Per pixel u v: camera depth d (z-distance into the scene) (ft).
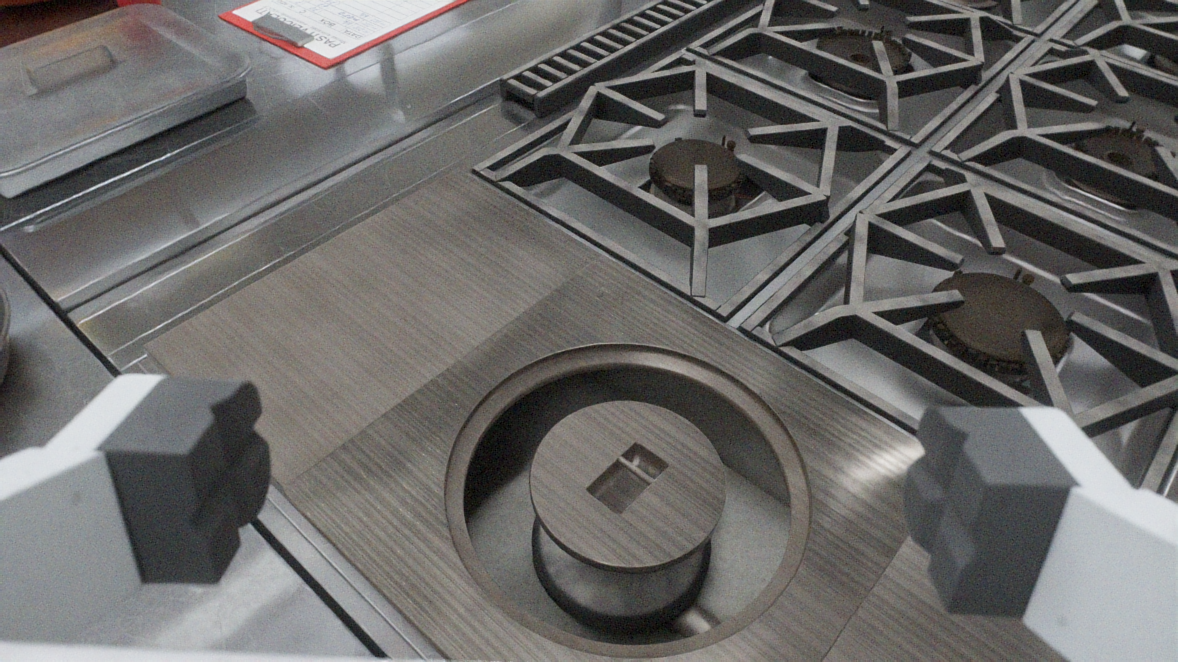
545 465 2.054
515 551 2.417
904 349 2.331
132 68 3.136
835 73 3.487
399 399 2.187
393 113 3.193
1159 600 0.245
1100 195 3.292
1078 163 3.011
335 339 2.333
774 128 3.075
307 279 2.504
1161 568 0.242
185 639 1.745
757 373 2.285
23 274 2.616
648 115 3.118
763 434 2.199
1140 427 2.494
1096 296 2.909
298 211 2.829
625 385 2.799
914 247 2.631
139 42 3.282
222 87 3.104
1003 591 0.286
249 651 1.731
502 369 2.271
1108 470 0.272
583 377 2.897
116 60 3.157
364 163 3.038
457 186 2.855
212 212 2.736
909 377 2.627
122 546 0.279
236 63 3.184
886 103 3.302
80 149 2.854
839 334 2.434
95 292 2.507
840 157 3.349
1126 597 0.254
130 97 2.992
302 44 3.556
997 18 4.012
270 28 3.614
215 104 3.177
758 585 2.361
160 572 0.290
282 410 2.150
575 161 2.889
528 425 2.743
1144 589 0.248
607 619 2.080
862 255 2.572
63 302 2.444
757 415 2.224
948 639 1.763
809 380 2.272
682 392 2.594
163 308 2.484
